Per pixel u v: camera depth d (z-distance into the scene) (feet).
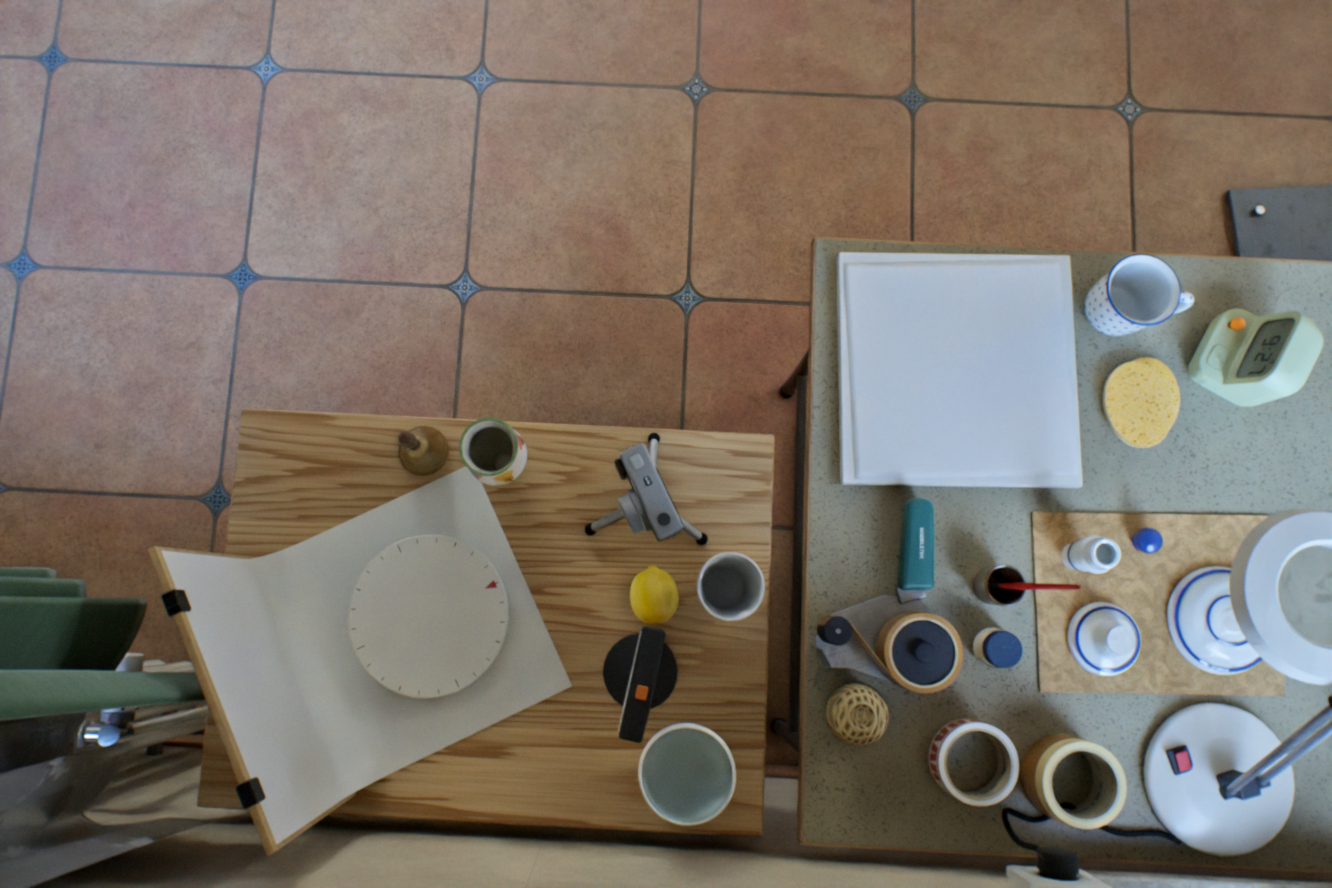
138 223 7.282
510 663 4.488
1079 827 4.060
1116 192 7.310
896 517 4.492
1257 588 3.293
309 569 4.550
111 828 3.845
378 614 4.443
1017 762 4.178
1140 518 4.478
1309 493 4.507
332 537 4.576
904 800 4.306
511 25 7.518
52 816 3.680
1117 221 7.276
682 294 7.196
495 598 4.453
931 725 4.354
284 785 3.718
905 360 4.541
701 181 7.327
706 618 4.522
